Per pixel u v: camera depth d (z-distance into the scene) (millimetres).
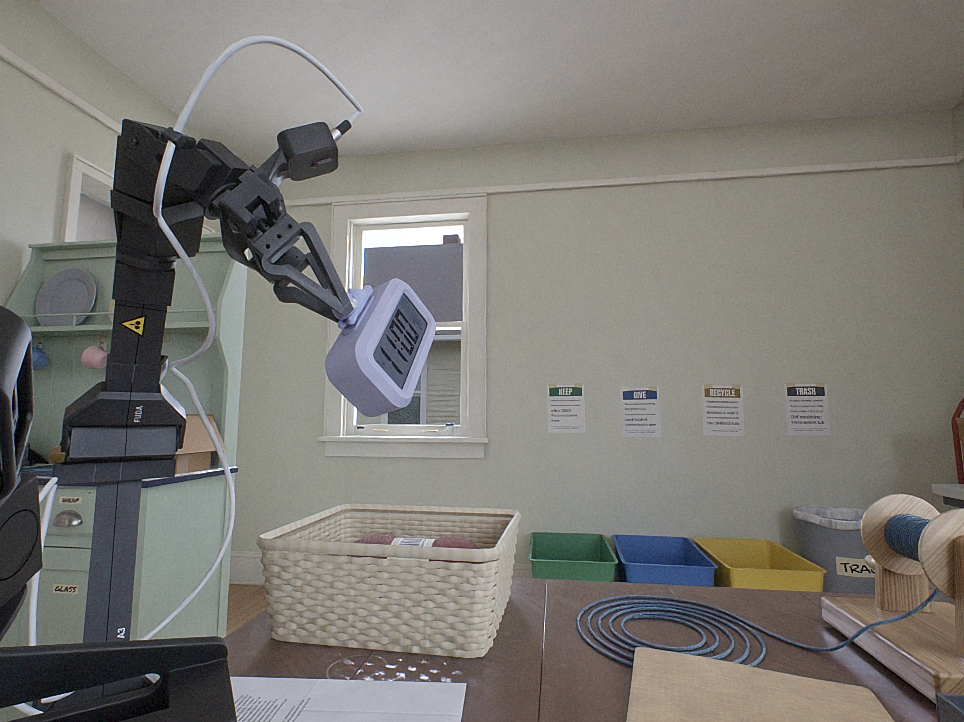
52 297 2007
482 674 510
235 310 1848
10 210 1974
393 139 3102
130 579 542
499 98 2701
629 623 636
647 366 2863
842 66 2450
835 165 2817
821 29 2217
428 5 2092
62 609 1445
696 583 2149
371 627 565
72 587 1448
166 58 2404
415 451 2985
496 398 2969
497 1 2071
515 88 2619
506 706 453
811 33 2240
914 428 2627
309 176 475
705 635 596
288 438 3131
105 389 480
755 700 456
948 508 2562
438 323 3117
